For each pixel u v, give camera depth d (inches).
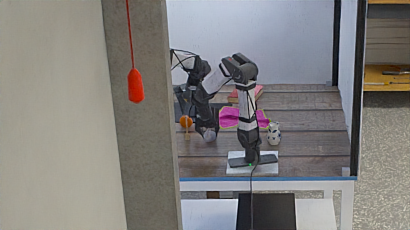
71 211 46.03
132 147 58.08
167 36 55.51
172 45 151.74
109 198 55.58
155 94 55.97
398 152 207.28
